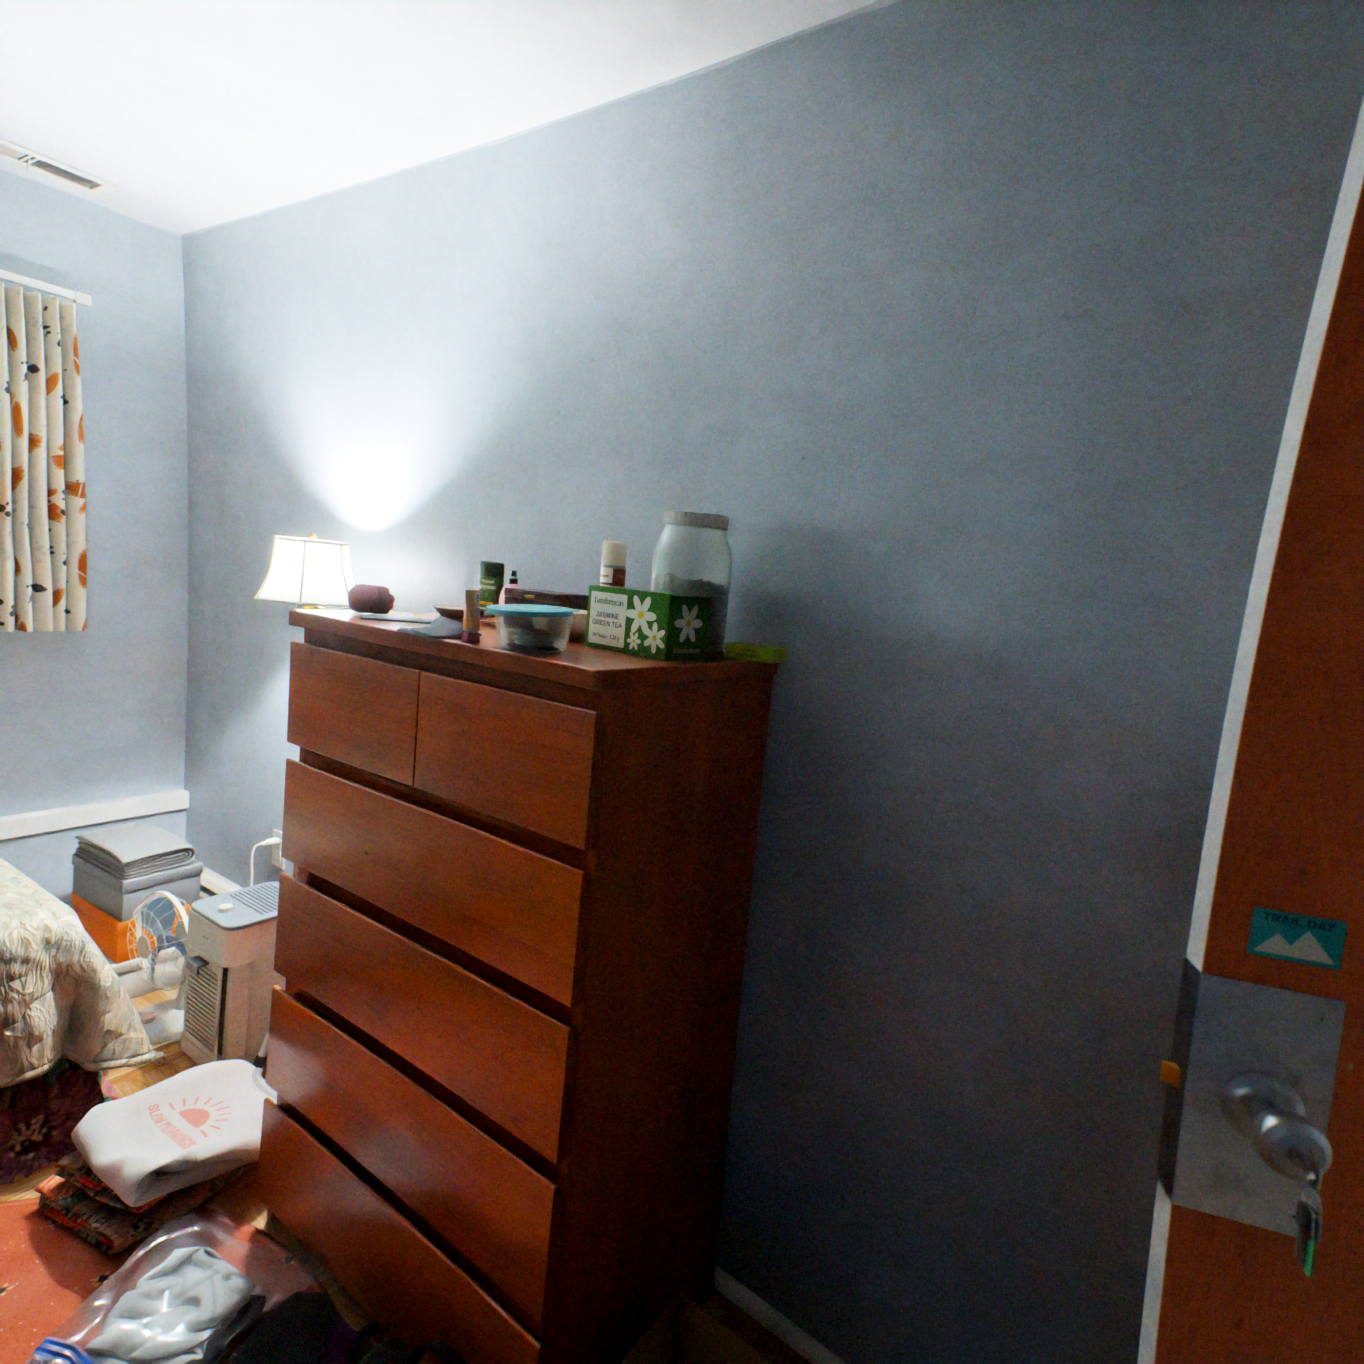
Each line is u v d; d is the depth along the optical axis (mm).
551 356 1819
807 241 1438
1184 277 1121
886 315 1359
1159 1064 1181
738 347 1530
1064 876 1236
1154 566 1149
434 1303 1362
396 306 2135
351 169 2122
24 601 2474
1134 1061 1198
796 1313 1555
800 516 1467
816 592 1455
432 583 2114
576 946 1147
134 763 2860
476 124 1831
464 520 2026
